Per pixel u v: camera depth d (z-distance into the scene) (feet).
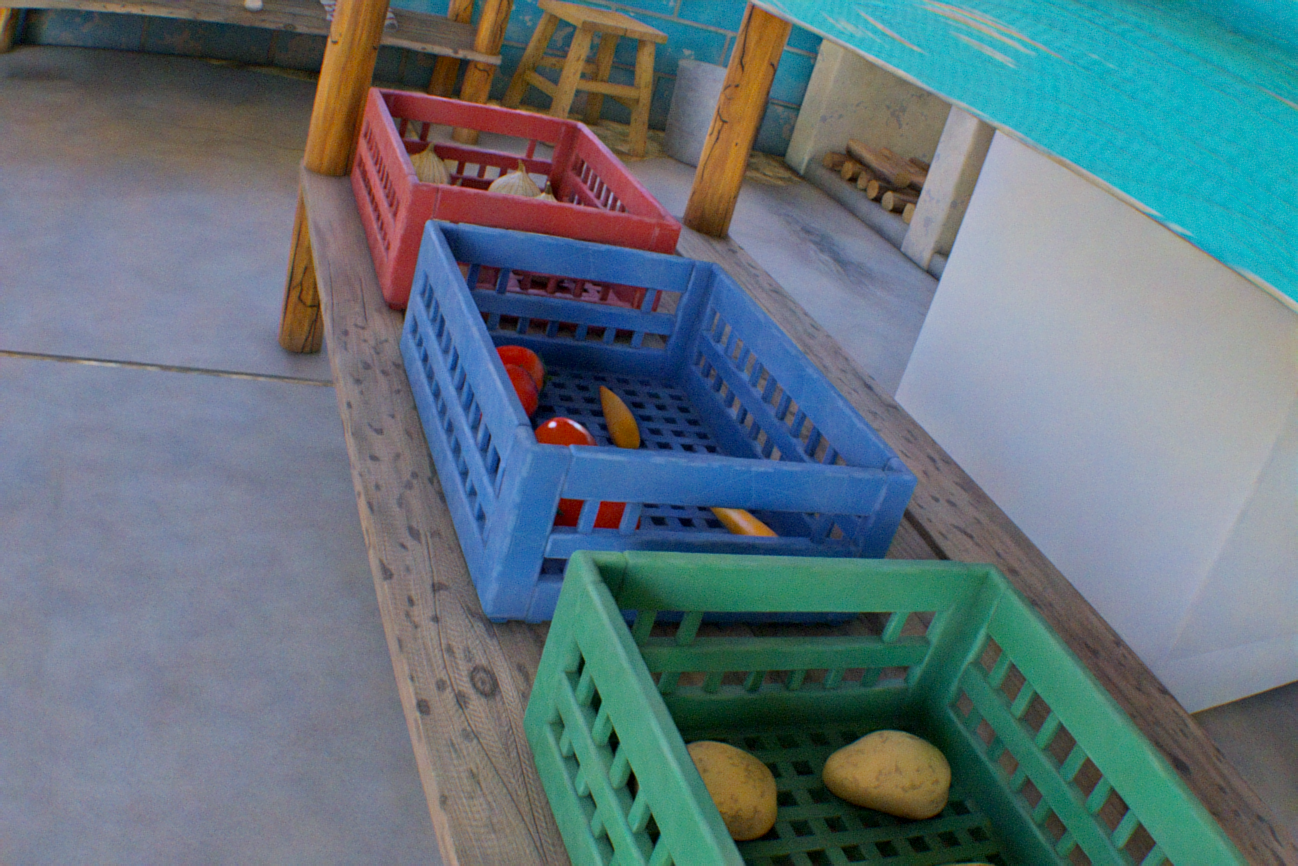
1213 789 2.659
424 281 3.334
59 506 3.717
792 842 2.102
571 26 11.029
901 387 5.639
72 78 8.380
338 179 4.907
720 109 5.501
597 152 4.762
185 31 9.707
